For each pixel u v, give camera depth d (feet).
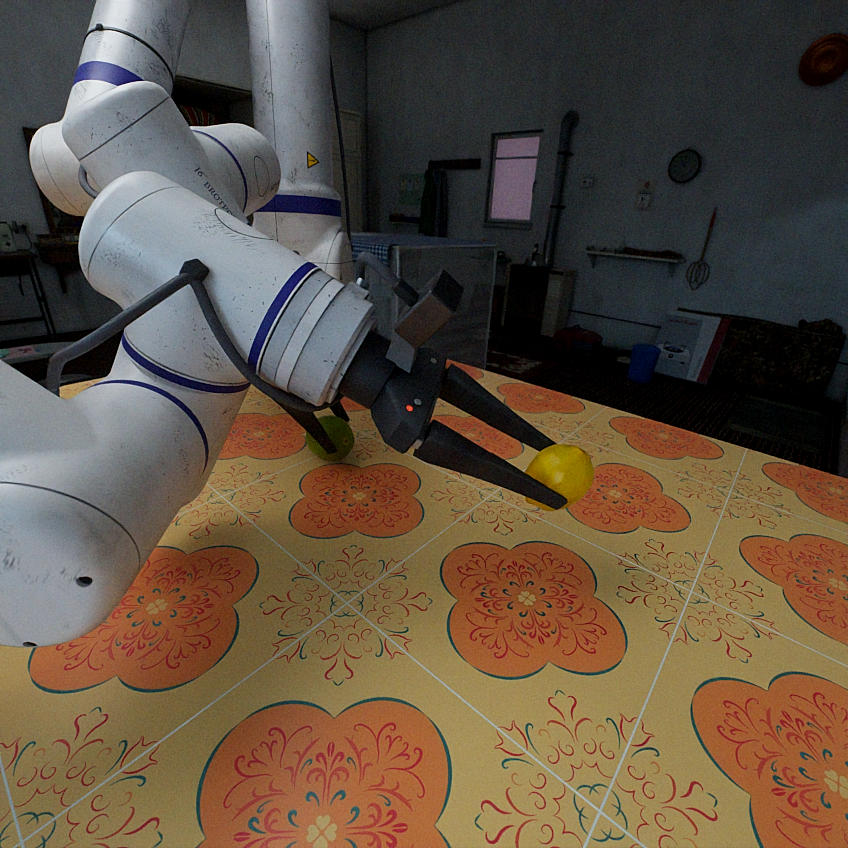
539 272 14.338
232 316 0.964
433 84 16.214
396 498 1.752
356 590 1.316
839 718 1.009
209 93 13.548
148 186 0.944
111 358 11.480
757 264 11.364
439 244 9.131
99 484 0.705
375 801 0.836
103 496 0.699
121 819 0.783
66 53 11.499
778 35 9.777
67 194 1.585
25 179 11.752
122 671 1.044
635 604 1.312
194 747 0.904
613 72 12.250
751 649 1.179
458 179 16.711
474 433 2.306
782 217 10.738
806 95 9.779
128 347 1.022
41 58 11.179
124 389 0.935
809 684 1.088
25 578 0.634
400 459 2.029
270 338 1.043
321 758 0.900
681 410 9.985
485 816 0.821
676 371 11.790
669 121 11.723
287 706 0.994
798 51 9.639
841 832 0.804
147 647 1.107
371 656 1.120
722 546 1.568
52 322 12.096
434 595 1.313
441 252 18.283
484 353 11.069
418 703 1.016
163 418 0.930
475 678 1.079
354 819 0.808
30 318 12.610
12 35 10.647
